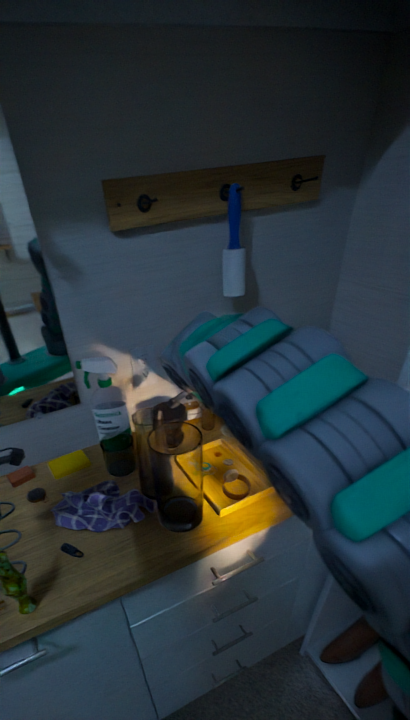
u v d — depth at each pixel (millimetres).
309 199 878
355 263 1012
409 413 234
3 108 586
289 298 1036
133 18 581
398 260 904
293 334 299
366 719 1135
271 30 682
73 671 770
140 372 953
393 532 225
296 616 1210
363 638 1219
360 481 228
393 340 983
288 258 963
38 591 653
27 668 689
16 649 641
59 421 936
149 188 719
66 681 781
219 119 722
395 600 215
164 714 1177
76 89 611
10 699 723
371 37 760
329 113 808
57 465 917
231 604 930
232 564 813
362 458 234
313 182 859
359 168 910
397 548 220
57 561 702
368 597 232
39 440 940
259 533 789
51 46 572
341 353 274
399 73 782
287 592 1054
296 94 758
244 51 681
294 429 259
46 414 909
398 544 224
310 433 252
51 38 568
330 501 236
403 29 737
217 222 830
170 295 878
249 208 827
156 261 819
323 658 1253
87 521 755
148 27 608
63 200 684
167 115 683
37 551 725
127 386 966
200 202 774
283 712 1231
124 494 790
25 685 719
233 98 714
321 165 845
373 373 1073
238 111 729
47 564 698
